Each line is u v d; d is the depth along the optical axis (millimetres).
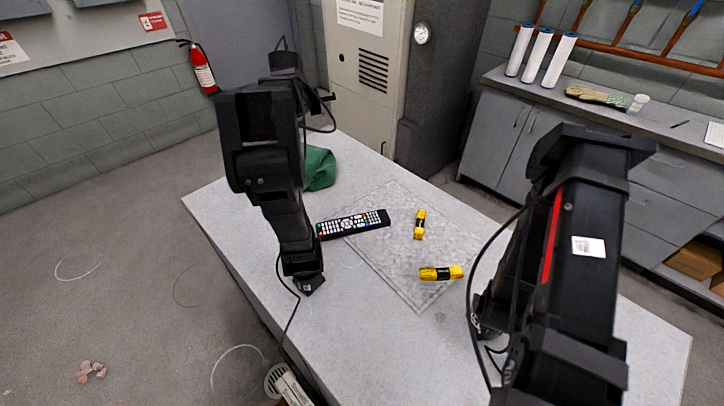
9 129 1791
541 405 237
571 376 229
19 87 1733
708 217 1244
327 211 793
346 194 839
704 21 1177
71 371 1301
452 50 1458
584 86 1428
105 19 1830
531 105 1519
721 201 1189
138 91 2152
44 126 1893
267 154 334
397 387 505
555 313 251
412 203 808
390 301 614
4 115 1747
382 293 627
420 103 1568
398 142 1783
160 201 2041
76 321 1457
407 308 603
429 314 594
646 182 1336
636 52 1312
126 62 2021
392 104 1638
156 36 2050
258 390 1249
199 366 1314
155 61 2133
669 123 1252
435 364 530
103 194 2092
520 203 1871
